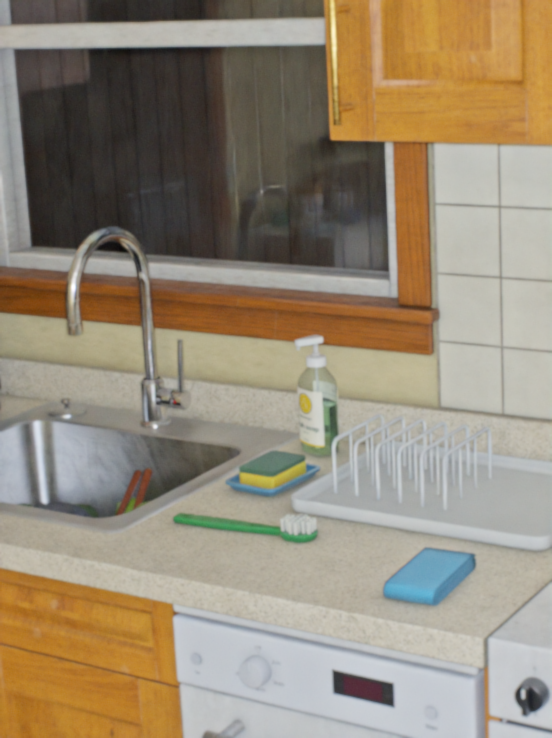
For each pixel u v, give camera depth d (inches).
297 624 79.72
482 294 97.22
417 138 83.08
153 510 92.94
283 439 104.86
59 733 93.31
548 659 72.45
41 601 91.59
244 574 83.25
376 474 92.23
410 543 86.25
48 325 116.73
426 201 97.37
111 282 111.89
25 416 113.41
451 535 86.47
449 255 97.76
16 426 111.70
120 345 113.57
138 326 111.84
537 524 87.44
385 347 101.43
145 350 108.32
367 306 100.52
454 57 81.01
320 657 80.86
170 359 111.48
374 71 83.50
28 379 118.00
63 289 113.29
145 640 88.17
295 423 106.18
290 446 103.83
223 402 108.94
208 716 86.09
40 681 93.04
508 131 80.30
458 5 80.12
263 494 94.47
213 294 106.57
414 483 95.00
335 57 82.56
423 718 78.39
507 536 84.63
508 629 74.66
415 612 77.47
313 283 105.82
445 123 82.03
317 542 87.11
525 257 95.11
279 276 107.11
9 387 119.22
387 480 95.77
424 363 100.76
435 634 75.48
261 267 109.20
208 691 85.73
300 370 105.90
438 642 75.50
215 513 92.37
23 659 93.35
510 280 95.99
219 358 109.20
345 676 80.26
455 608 77.68
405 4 81.64
